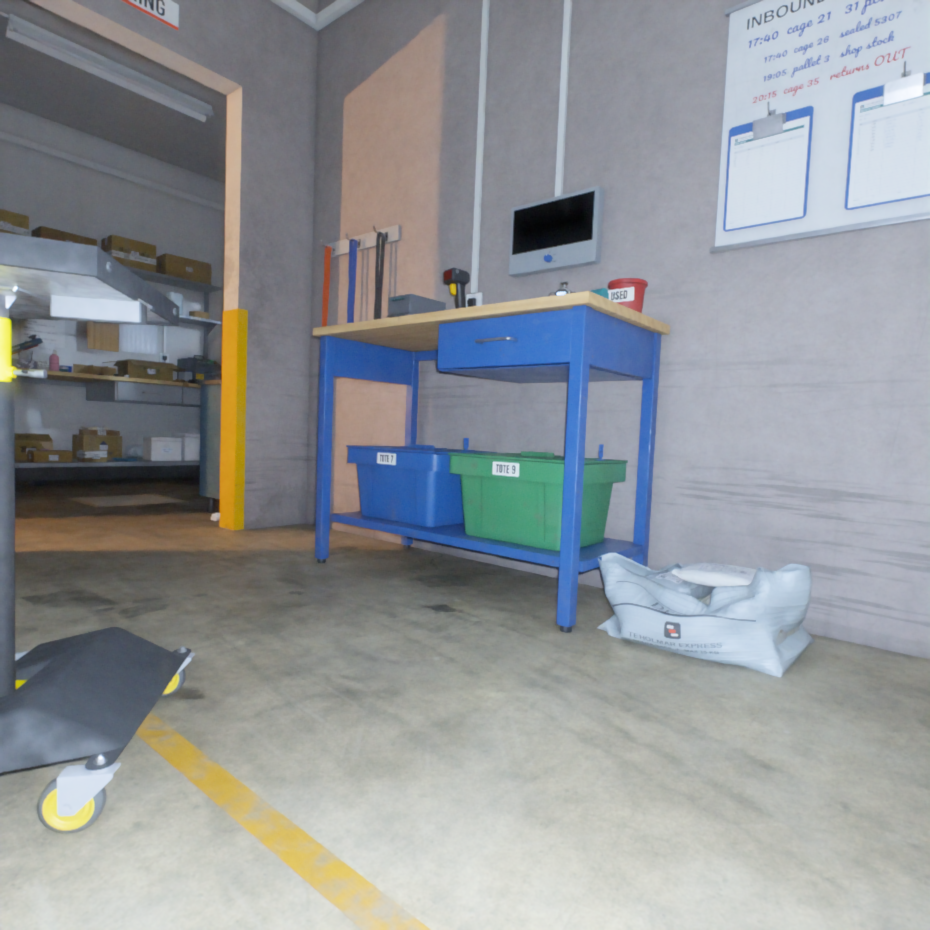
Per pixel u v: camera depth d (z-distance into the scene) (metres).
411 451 2.151
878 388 1.618
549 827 0.826
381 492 2.298
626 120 2.065
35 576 1.999
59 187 4.876
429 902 0.686
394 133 2.804
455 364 1.895
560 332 1.647
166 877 0.707
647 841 0.805
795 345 1.744
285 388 3.165
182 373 5.525
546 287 2.286
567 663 1.427
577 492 1.623
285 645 1.467
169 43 2.607
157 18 2.559
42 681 0.876
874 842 0.823
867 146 1.595
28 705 0.797
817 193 1.689
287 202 3.096
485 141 2.460
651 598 1.598
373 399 2.936
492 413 2.465
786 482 1.767
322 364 2.321
